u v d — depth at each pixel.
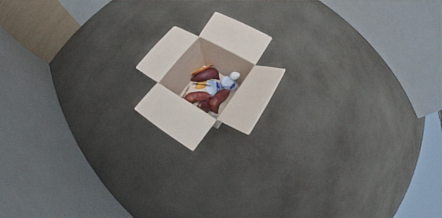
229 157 0.924
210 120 0.648
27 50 0.718
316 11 1.254
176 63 0.742
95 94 1.031
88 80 1.064
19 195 0.161
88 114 0.990
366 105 1.000
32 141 0.462
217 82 0.954
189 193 0.866
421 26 0.394
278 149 0.933
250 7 1.231
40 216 0.208
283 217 0.812
